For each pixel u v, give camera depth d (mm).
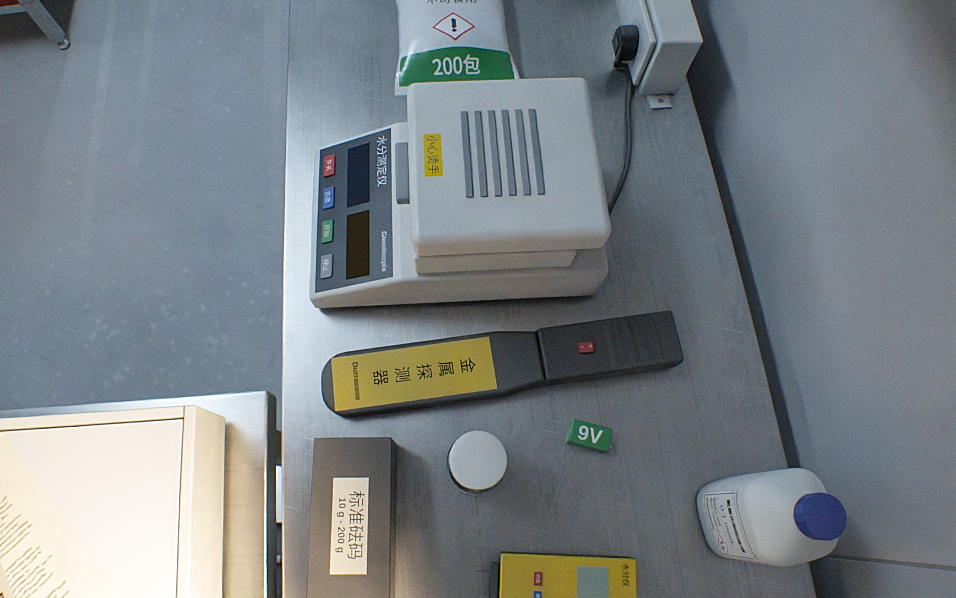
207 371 1517
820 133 617
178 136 1753
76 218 1662
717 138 848
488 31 796
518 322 705
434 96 613
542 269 636
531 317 707
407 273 634
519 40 845
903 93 497
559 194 575
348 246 670
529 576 588
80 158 1728
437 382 658
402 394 654
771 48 691
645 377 684
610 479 646
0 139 1752
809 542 491
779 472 532
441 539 625
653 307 712
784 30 661
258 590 607
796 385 701
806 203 654
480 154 587
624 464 652
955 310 463
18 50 1868
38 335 1546
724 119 822
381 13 861
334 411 651
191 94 1804
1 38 1886
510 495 641
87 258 1621
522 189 577
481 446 570
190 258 1621
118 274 1605
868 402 576
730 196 826
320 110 804
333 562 560
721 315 709
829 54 589
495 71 795
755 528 514
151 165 1720
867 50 535
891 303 535
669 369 687
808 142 639
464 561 618
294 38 846
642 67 771
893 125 513
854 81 557
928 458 501
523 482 645
